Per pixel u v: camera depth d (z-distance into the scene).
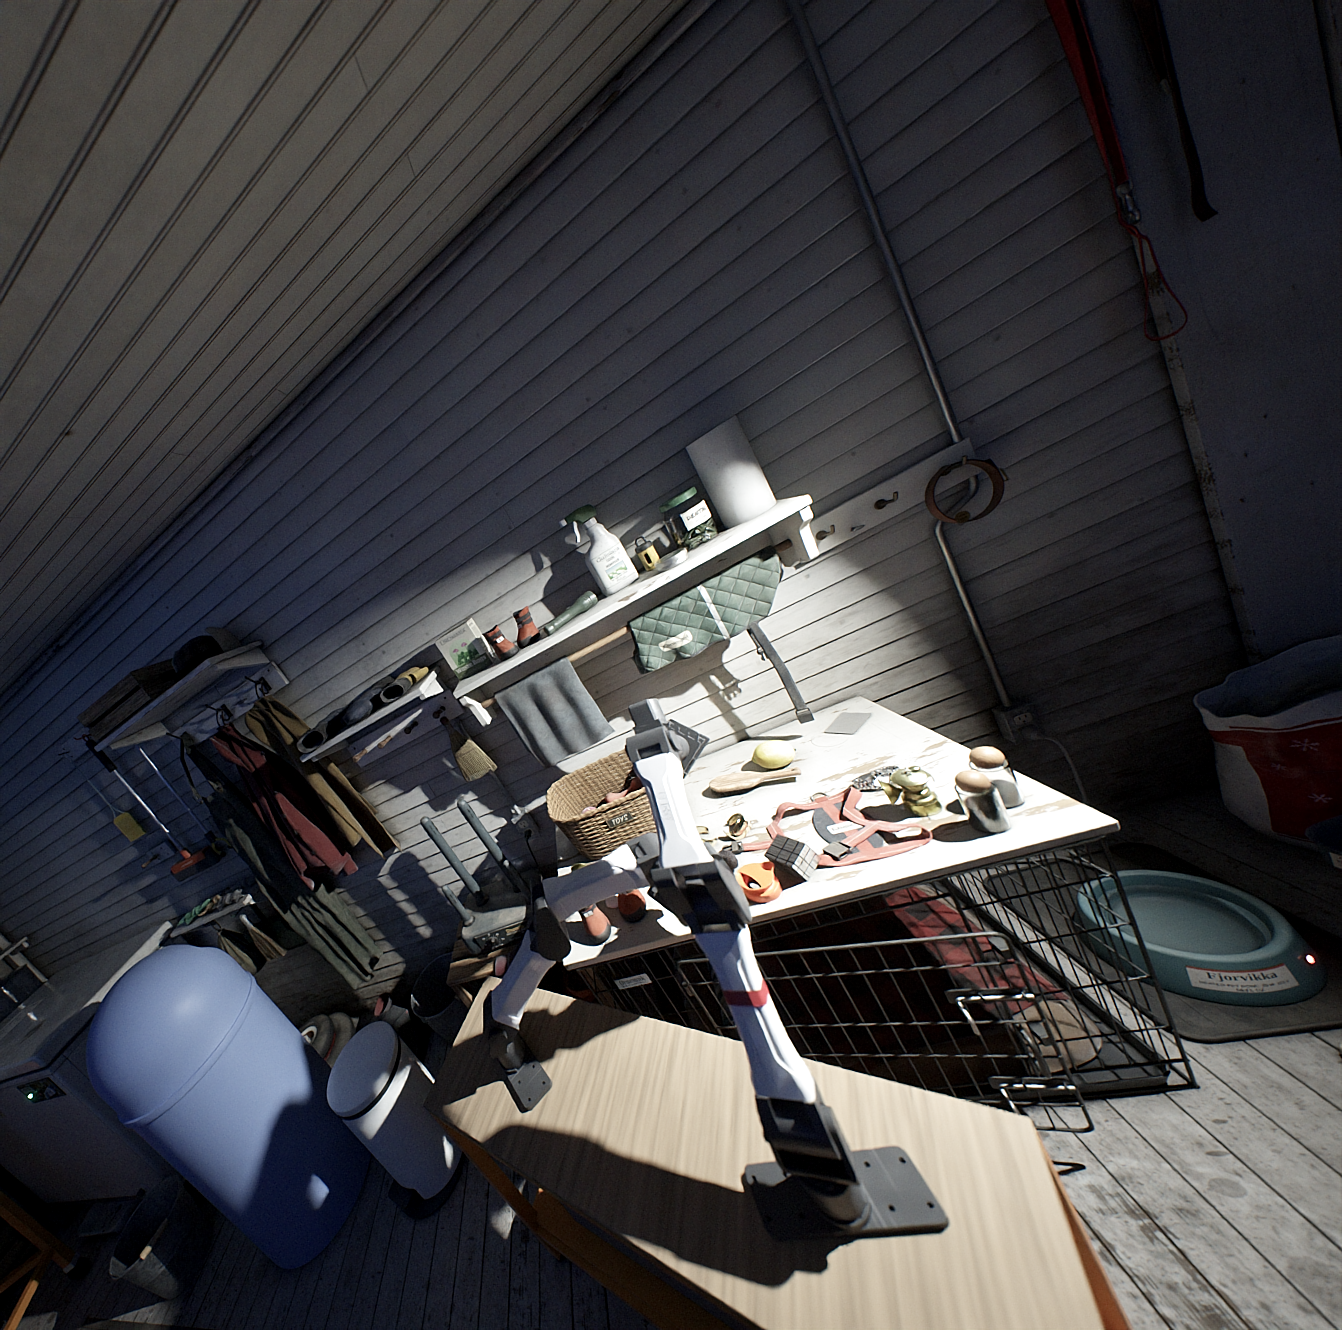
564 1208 1.026
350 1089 1.302
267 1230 1.332
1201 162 0.800
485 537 1.303
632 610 1.265
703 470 1.046
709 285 1.016
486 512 1.278
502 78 0.778
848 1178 0.514
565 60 0.821
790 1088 0.544
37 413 0.813
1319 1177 0.679
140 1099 1.226
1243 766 0.953
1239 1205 0.694
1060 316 0.915
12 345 0.684
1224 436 0.908
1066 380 0.946
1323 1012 0.788
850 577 1.151
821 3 0.846
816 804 1.001
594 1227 0.931
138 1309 1.538
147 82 0.516
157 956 1.431
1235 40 0.751
